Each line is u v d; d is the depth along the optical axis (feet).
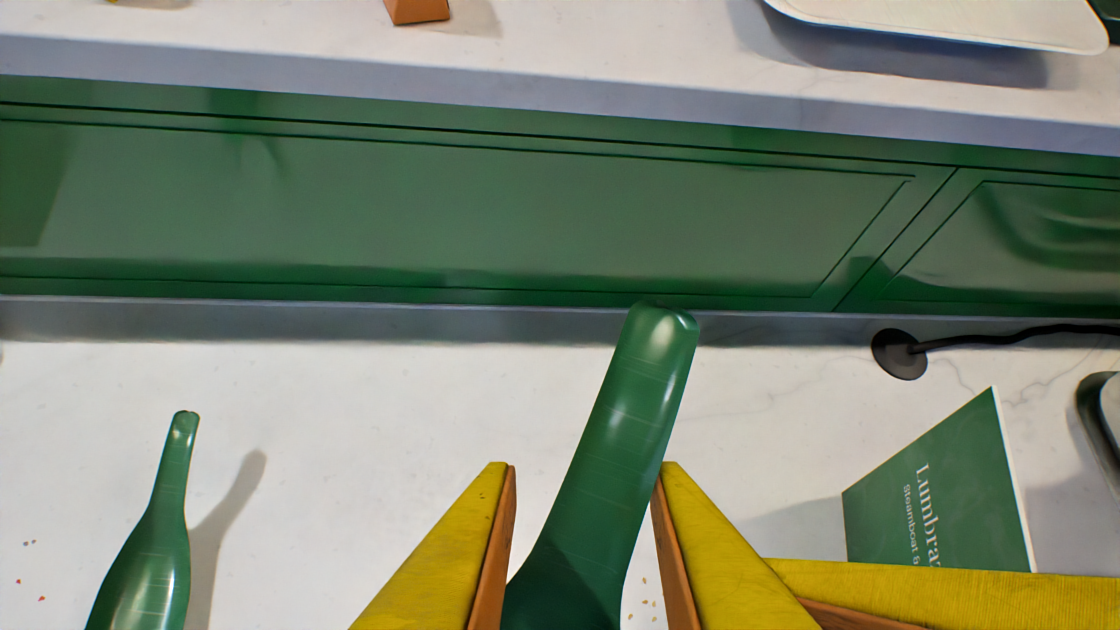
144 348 1.463
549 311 1.677
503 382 1.566
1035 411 1.780
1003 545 1.085
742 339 1.733
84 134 1.146
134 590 1.229
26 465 1.313
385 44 1.064
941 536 1.226
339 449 1.431
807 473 1.584
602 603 0.437
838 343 1.777
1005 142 1.304
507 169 1.298
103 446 1.354
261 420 1.432
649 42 1.173
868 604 0.379
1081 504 1.668
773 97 1.170
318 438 1.434
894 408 1.710
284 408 1.453
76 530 1.274
